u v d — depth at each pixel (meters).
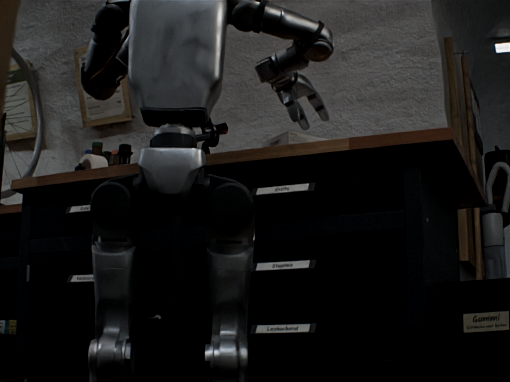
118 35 1.633
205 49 1.507
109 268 1.466
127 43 1.689
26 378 1.913
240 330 1.478
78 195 1.958
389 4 2.567
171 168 1.458
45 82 3.140
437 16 2.631
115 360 1.392
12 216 2.360
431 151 1.655
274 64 1.705
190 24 1.513
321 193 1.696
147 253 1.840
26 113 3.149
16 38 3.148
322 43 1.632
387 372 1.556
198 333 1.744
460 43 3.129
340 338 1.611
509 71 5.692
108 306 1.464
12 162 3.258
